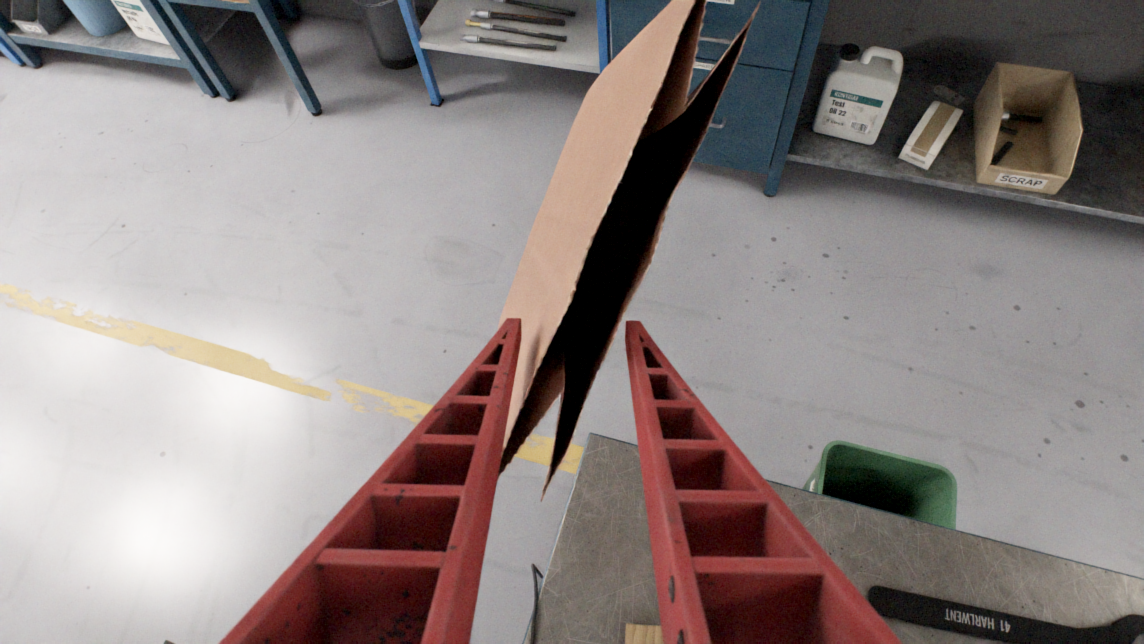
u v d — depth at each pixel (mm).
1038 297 1850
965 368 1759
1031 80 1873
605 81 263
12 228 2304
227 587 1616
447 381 1860
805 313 1882
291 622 84
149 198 2321
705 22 1630
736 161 2000
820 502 741
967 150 1905
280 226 2203
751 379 1792
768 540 104
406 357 1910
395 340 1942
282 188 2292
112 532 1708
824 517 732
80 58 2791
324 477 1743
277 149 2394
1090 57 1965
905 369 1772
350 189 2263
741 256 1998
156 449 1821
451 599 82
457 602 85
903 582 692
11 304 2127
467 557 93
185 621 1581
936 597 682
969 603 676
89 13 2455
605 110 231
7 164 2481
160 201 2309
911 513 1386
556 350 231
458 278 2038
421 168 2287
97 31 2521
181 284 2111
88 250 2220
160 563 1658
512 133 2339
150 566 1656
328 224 2191
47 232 2279
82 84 2695
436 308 1988
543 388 188
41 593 1639
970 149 1907
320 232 2176
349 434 1801
